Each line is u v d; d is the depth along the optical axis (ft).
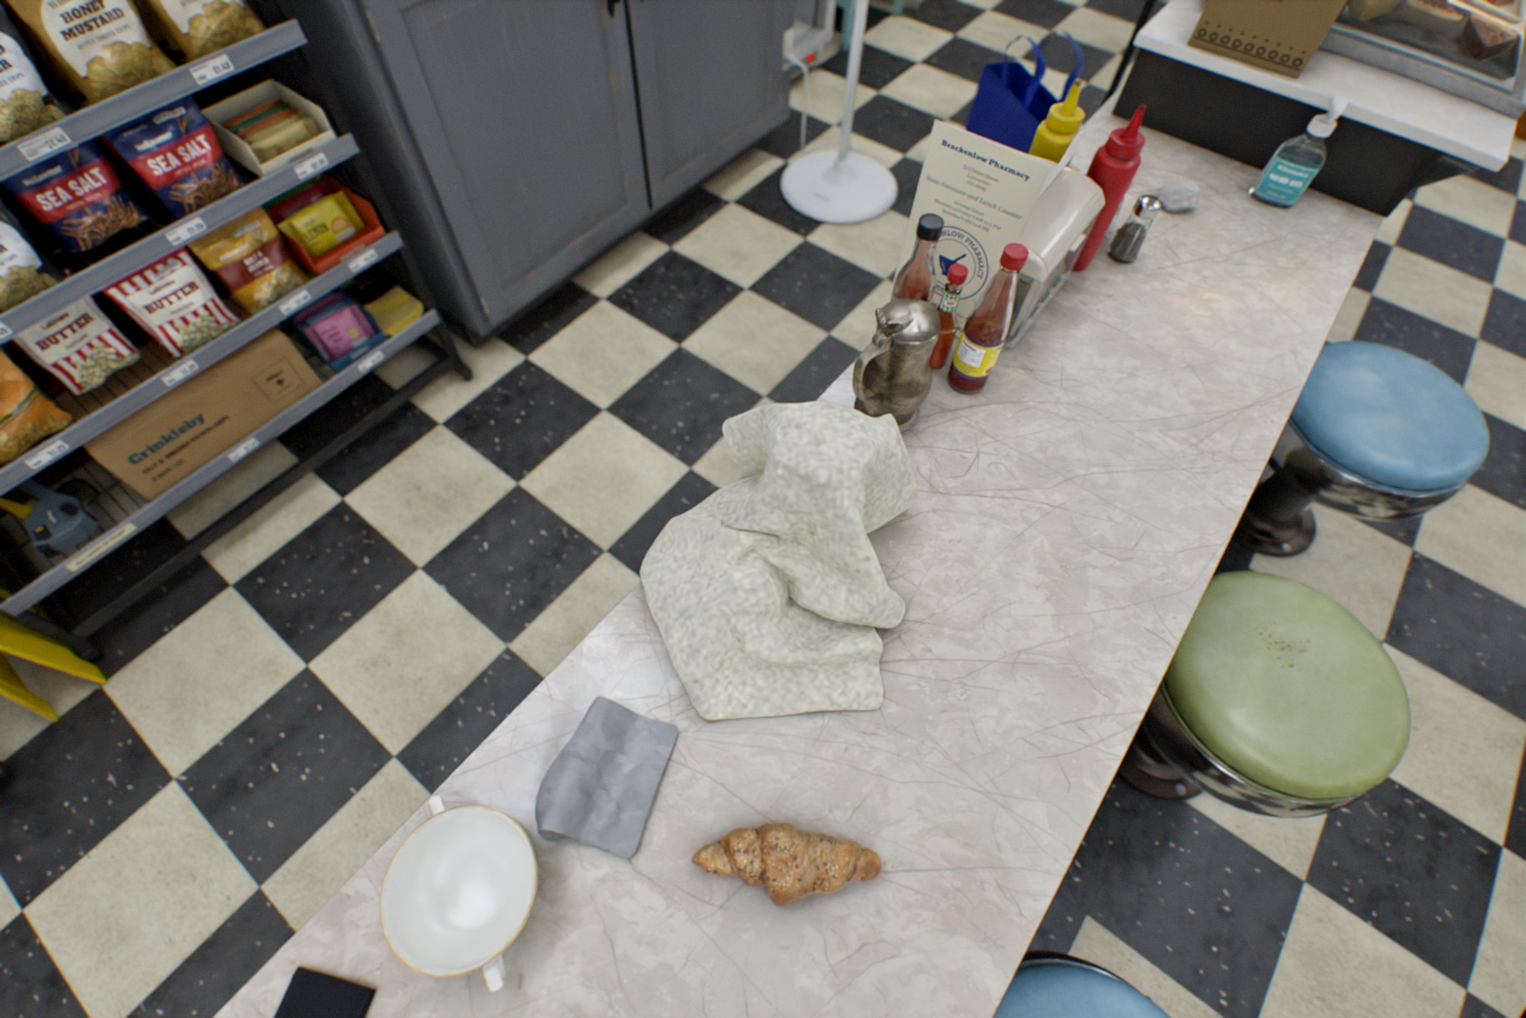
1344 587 5.338
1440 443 4.318
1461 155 3.379
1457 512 5.706
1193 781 3.631
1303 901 4.211
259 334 4.910
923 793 2.200
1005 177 2.642
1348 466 4.379
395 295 5.691
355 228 5.074
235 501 5.679
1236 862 4.326
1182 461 2.888
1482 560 5.468
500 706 4.822
